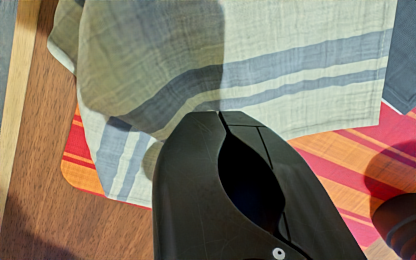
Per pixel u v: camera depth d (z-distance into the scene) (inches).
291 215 3.70
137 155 8.70
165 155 4.43
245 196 5.38
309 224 3.62
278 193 4.13
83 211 10.19
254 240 3.39
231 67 7.24
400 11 6.93
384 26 7.04
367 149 9.30
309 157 9.35
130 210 10.29
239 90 7.54
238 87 7.51
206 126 5.33
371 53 7.38
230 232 3.44
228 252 3.25
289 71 7.55
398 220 9.89
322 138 8.97
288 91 7.92
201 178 4.06
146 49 6.55
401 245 9.71
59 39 6.78
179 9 6.34
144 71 6.59
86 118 7.56
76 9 6.46
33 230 10.57
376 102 8.13
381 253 12.46
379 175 9.94
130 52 6.32
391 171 9.87
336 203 10.57
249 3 6.53
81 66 6.56
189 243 3.29
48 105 7.96
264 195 4.66
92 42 6.10
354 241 3.49
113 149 8.36
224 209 3.68
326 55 7.36
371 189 10.28
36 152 8.76
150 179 9.32
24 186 9.44
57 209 10.07
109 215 10.37
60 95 7.82
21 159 8.87
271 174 4.34
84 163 9.00
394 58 7.55
